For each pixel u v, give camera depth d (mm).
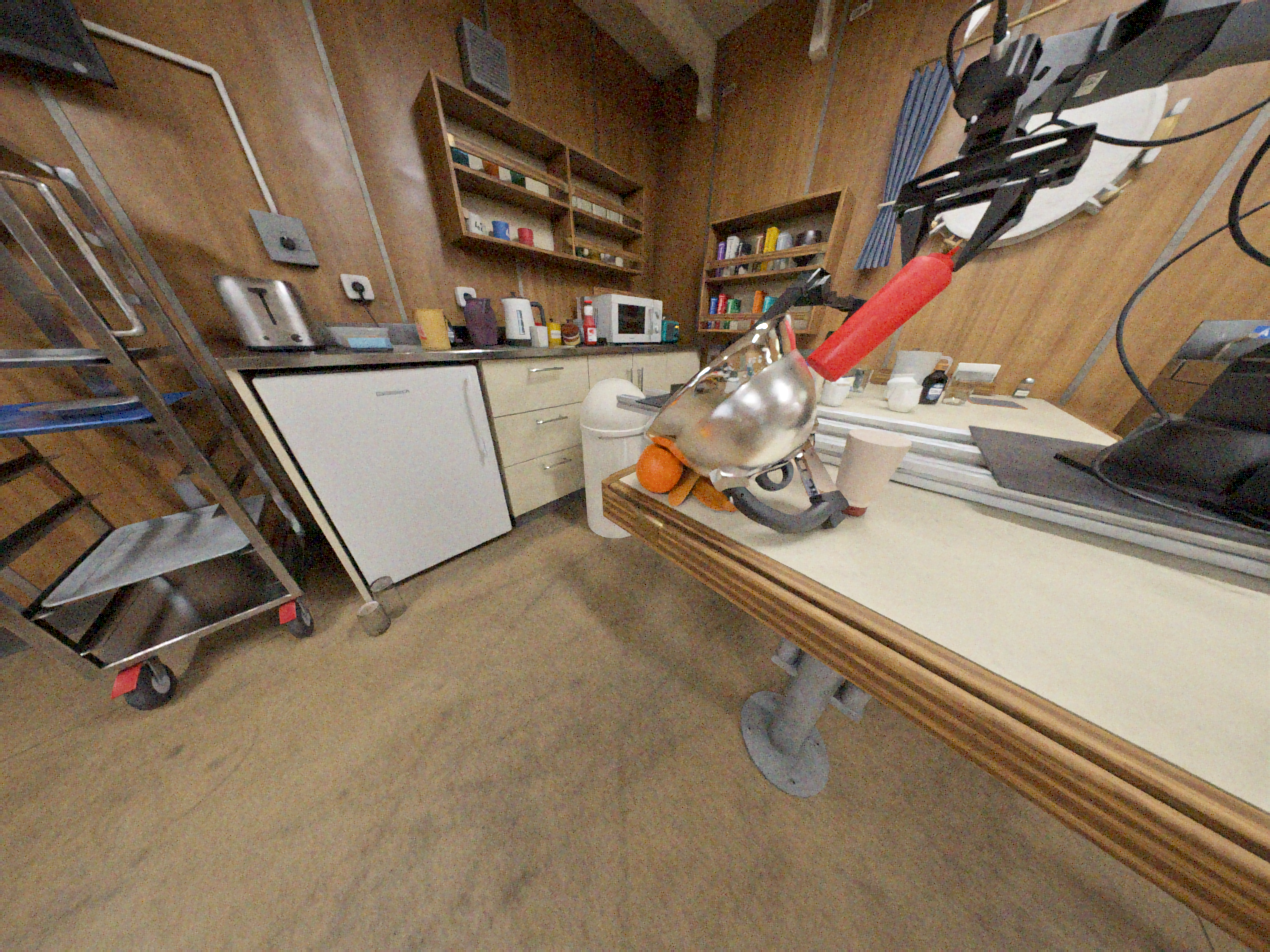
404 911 508
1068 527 361
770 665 898
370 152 1080
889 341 1424
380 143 1090
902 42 1136
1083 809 166
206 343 963
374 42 1009
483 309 1258
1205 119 822
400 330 1285
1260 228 815
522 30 1271
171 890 523
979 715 188
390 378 906
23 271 685
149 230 838
